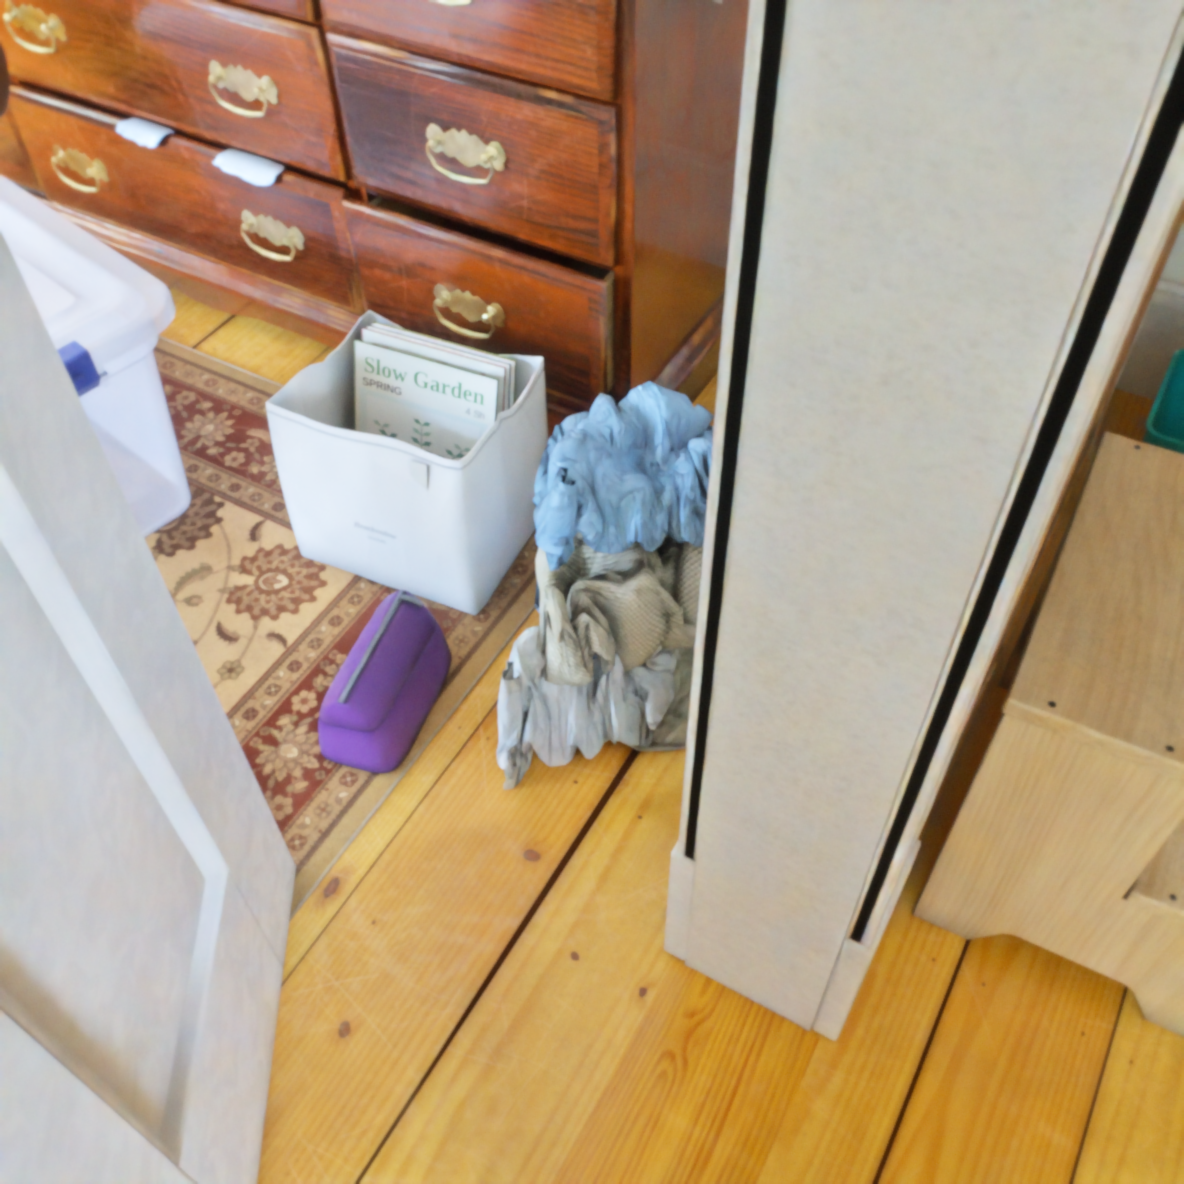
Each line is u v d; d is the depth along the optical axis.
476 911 1.232
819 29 0.457
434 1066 1.128
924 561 0.626
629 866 1.263
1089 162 0.439
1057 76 0.424
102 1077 0.758
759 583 0.710
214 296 1.871
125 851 0.816
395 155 1.470
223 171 1.641
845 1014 1.080
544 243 1.447
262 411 1.756
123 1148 0.757
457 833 1.293
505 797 1.322
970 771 1.334
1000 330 0.507
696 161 1.471
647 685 1.288
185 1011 0.916
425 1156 1.076
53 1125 0.661
